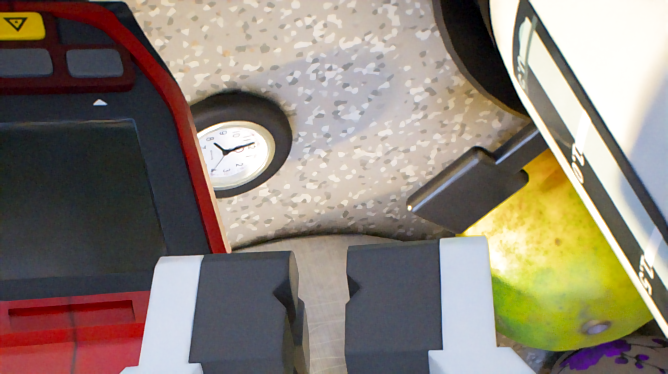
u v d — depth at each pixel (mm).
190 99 366
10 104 187
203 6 337
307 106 380
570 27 273
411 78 380
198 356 123
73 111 189
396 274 126
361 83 377
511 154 356
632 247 271
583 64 271
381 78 377
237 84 365
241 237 427
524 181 368
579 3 269
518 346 536
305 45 358
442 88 387
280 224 426
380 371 122
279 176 405
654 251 261
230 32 348
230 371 124
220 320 126
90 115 189
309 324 408
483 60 352
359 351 121
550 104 291
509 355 117
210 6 338
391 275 126
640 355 515
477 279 124
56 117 187
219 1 337
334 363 401
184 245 178
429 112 395
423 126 400
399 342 120
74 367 170
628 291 389
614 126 265
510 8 298
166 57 350
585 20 268
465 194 367
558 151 304
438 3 326
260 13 344
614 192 271
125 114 190
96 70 192
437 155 414
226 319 126
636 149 259
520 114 370
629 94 258
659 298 267
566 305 394
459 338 119
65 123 187
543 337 408
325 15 350
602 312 396
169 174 185
